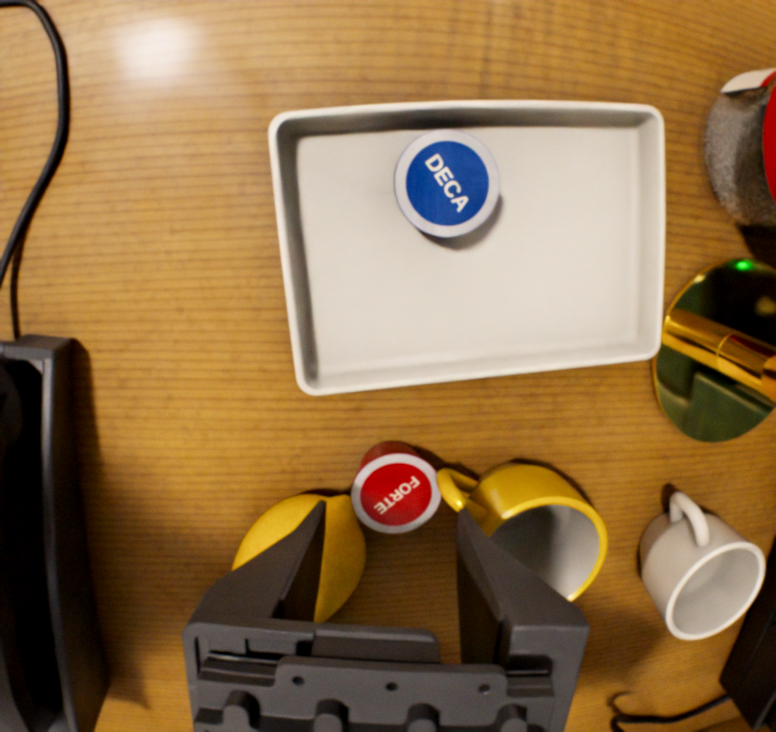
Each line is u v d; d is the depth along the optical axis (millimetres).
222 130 216
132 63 201
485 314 250
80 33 193
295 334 222
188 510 266
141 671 295
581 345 259
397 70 217
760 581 259
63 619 226
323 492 272
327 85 215
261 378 250
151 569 274
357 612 297
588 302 254
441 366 247
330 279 237
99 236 222
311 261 233
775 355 233
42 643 231
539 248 244
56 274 224
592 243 246
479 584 165
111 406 245
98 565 270
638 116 223
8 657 197
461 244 239
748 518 316
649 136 222
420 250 238
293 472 266
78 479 247
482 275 244
